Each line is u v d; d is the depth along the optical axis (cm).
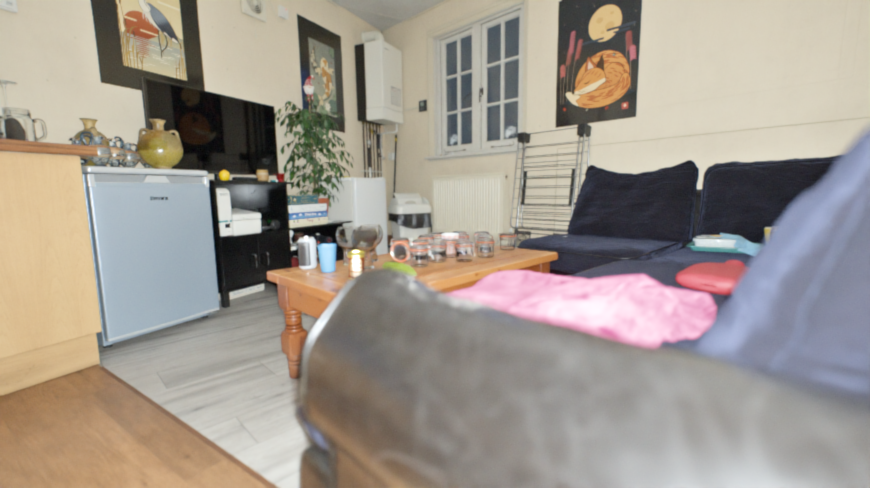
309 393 55.8
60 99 214.1
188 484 100.9
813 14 209.9
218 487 99.6
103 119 231.2
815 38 210.2
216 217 244.9
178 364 171.1
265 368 165.7
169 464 108.4
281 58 342.3
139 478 103.4
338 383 50.8
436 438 38.1
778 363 39.5
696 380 29.9
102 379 158.7
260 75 324.1
